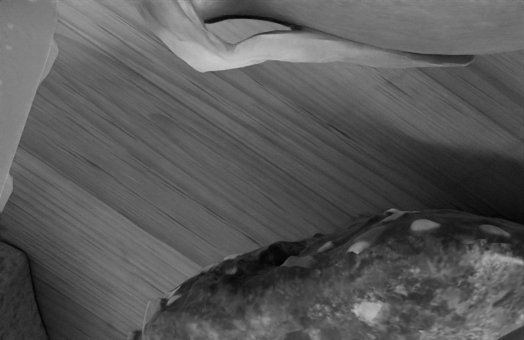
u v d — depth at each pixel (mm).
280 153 263
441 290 205
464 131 239
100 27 258
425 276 204
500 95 230
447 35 127
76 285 326
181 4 124
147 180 286
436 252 202
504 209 249
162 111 268
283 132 258
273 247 227
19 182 305
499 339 85
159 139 275
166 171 281
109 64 264
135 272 312
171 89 262
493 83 229
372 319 211
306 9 126
